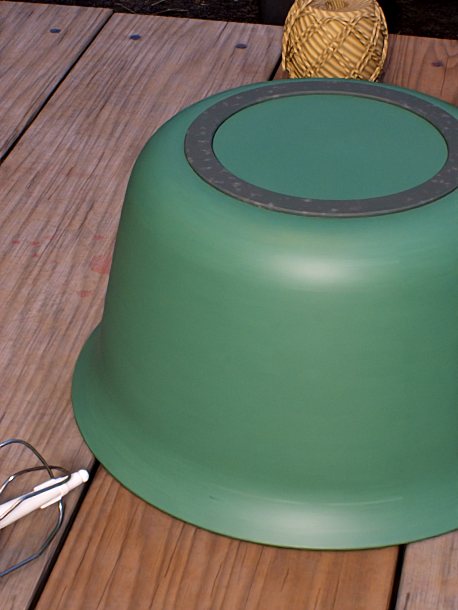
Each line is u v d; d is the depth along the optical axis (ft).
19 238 3.000
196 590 2.142
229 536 2.233
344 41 3.431
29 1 11.111
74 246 2.972
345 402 2.145
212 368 2.181
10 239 2.996
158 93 3.587
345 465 2.188
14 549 2.216
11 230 3.027
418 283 2.097
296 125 2.373
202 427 2.228
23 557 2.201
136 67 3.720
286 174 2.231
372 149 2.302
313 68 3.480
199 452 2.249
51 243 2.982
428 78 3.664
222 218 2.136
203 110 2.421
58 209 3.101
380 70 3.530
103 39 3.876
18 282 2.857
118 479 2.343
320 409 2.150
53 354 2.652
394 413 2.163
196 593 2.137
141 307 2.264
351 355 2.116
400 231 2.100
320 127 2.367
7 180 3.211
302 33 3.451
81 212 3.090
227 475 2.238
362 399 2.145
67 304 2.791
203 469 2.256
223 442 2.218
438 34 10.526
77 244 2.979
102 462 2.378
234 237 2.115
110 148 3.339
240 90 2.488
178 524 2.265
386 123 2.380
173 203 2.193
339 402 2.145
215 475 2.247
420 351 2.136
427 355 2.143
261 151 2.296
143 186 2.268
